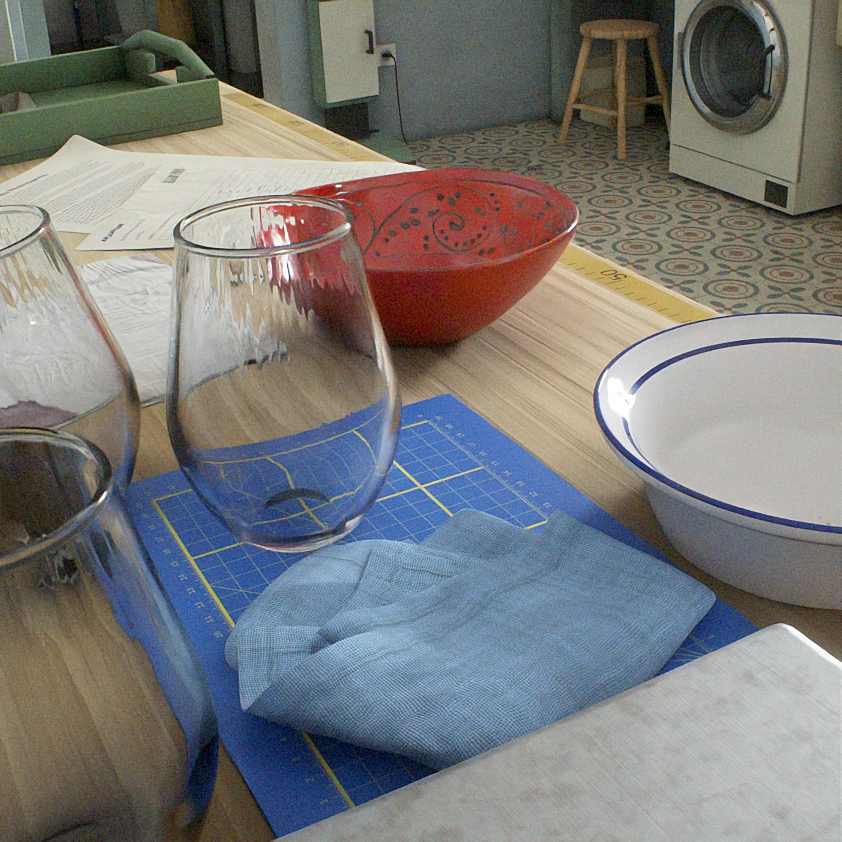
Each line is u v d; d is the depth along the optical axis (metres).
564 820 0.259
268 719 0.332
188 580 0.421
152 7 5.082
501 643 0.347
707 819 0.257
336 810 0.318
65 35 6.427
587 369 0.575
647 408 0.463
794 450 0.471
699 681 0.299
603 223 3.468
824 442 0.476
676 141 3.816
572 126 4.580
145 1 5.056
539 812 0.261
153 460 0.509
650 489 0.422
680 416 0.479
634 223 3.458
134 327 0.637
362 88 4.064
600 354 0.590
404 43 4.274
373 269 0.530
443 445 0.505
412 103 4.394
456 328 0.579
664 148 4.232
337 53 3.962
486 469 0.485
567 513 0.452
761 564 0.388
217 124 1.088
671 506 0.406
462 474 0.482
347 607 0.380
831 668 0.301
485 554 0.419
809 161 3.376
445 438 0.510
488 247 0.660
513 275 0.550
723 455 0.470
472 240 0.667
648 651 0.353
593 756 0.277
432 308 0.551
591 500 0.465
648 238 3.332
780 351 0.496
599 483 0.477
